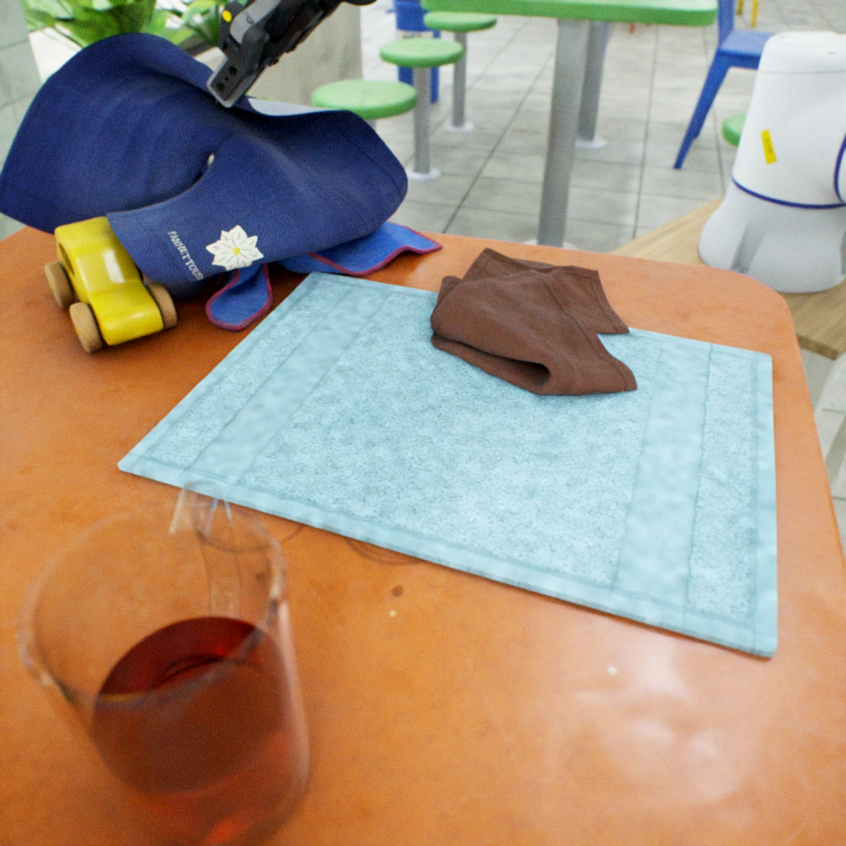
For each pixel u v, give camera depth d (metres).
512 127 3.273
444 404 0.443
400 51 2.494
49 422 0.436
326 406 0.441
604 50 2.870
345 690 0.300
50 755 0.277
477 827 0.258
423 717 0.291
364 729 0.287
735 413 0.436
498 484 0.389
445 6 1.626
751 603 0.329
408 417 0.433
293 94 2.766
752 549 0.353
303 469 0.397
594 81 2.932
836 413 1.662
